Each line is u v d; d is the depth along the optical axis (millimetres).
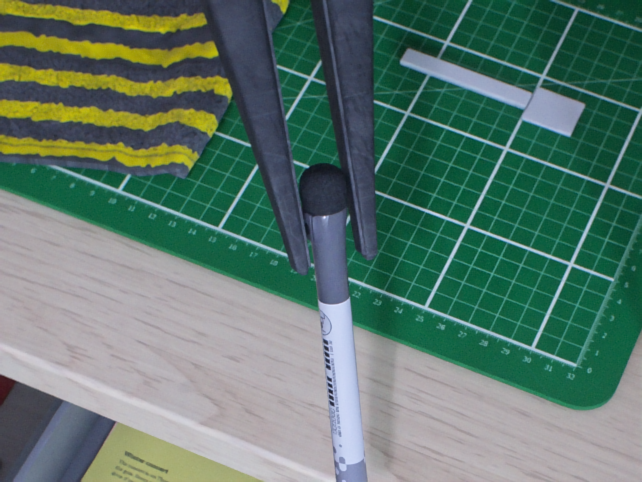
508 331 707
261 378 693
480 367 697
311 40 787
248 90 475
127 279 715
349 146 491
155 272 718
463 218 737
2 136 742
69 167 741
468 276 721
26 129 744
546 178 751
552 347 704
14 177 736
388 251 726
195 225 728
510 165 754
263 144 482
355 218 501
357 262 722
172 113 741
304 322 708
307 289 713
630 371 703
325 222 498
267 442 677
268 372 694
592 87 781
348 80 482
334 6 473
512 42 793
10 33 769
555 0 809
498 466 676
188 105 740
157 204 733
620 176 754
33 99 751
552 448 682
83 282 713
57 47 766
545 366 699
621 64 789
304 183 493
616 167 756
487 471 675
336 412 541
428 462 676
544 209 742
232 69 473
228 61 473
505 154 757
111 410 699
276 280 715
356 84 483
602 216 741
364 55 481
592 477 676
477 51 789
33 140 740
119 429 1144
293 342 703
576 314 713
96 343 697
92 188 735
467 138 761
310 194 493
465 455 678
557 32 798
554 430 686
